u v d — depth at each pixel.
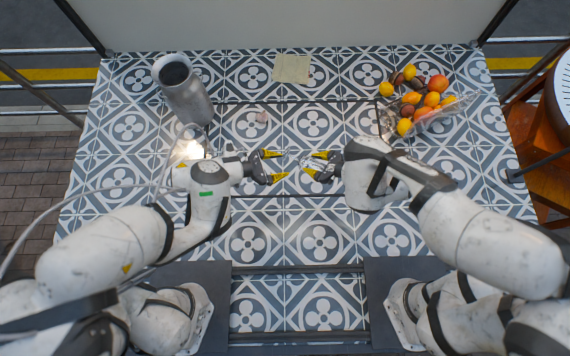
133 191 1.219
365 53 1.465
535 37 1.565
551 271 0.375
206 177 0.670
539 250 0.384
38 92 1.907
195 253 1.126
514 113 1.876
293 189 1.214
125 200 1.206
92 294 0.410
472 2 1.259
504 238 0.410
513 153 1.260
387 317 1.006
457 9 1.291
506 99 2.059
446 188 0.493
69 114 2.149
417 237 1.137
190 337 0.932
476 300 0.654
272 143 1.291
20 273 0.438
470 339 0.605
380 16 1.317
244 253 1.124
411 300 0.872
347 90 1.387
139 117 1.348
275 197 1.202
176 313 0.698
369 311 1.013
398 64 1.438
